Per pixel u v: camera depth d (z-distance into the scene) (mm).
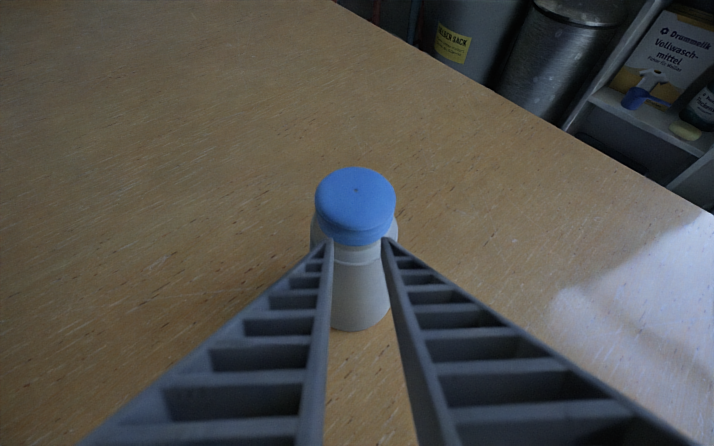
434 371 59
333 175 150
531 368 60
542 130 357
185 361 62
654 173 1241
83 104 341
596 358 214
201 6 496
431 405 52
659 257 265
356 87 388
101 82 366
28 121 321
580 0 946
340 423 185
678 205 301
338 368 202
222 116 342
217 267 238
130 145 309
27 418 178
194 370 63
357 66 416
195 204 271
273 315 76
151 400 55
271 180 292
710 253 270
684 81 969
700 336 227
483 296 236
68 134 313
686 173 982
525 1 1104
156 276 232
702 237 280
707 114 951
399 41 463
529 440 51
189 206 270
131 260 238
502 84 1219
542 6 978
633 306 238
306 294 86
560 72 1049
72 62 387
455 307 79
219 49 423
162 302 221
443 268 248
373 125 346
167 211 266
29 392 186
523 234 271
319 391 58
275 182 291
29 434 174
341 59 424
